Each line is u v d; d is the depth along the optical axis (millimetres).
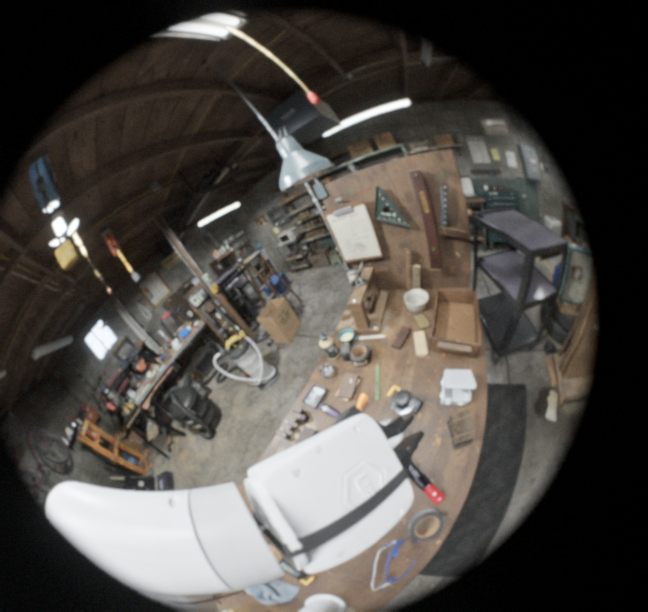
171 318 3677
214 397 2414
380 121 1353
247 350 1857
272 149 2145
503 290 574
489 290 1159
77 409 1560
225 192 2939
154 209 1627
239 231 4920
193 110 539
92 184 424
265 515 55
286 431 625
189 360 3768
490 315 890
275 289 3433
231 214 4634
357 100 996
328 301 2791
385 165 486
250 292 4479
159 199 1567
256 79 445
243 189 3881
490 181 887
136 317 3059
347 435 100
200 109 566
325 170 397
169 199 1746
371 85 611
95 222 800
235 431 1755
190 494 54
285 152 326
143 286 3146
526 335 510
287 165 336
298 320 2677
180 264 3772
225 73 294
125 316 2826
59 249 184
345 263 976
